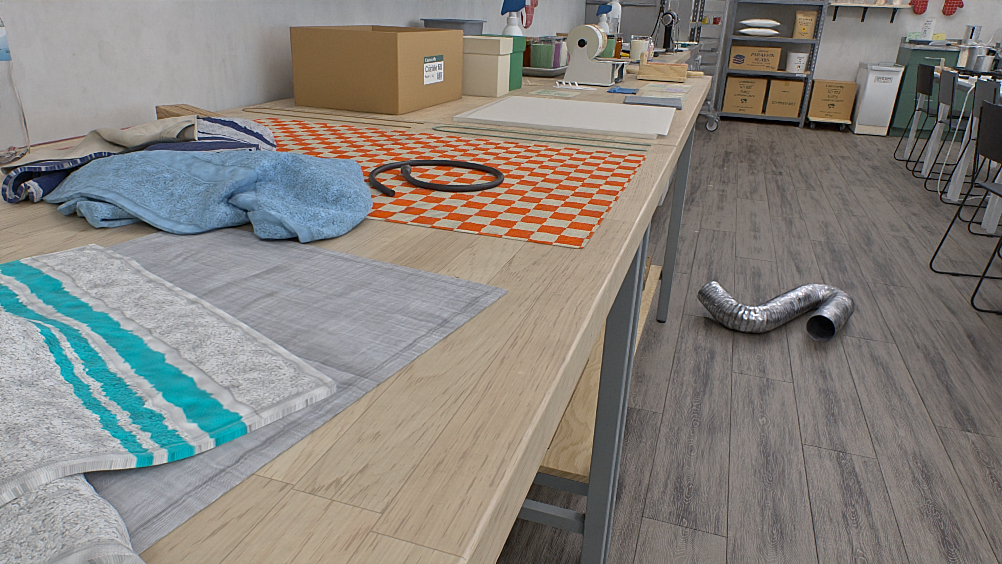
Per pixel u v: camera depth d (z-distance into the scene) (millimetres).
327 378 355
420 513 271
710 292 2594
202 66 1166
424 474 294
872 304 2827
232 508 270
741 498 1656
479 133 1082
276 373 357
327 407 337
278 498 276
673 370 2237
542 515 1297
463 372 376
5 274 465
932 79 5151
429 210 666
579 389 1681
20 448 267
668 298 2528
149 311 419
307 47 1235
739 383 2175
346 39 1204
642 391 2105
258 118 1132
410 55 1226
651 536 1524
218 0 1178
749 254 3361
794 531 1557
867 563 1474
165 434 302
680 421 1959
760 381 2192
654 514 1591
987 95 3901
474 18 2318
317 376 356
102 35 973
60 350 351
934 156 5133
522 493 326
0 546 229
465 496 282
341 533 259
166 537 254
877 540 1540
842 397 2119
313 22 1449
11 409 290
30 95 887
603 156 946
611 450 1189
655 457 1795
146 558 244
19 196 629
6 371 315
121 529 233
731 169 5208
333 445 310
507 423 332
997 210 3816
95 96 978
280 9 1339
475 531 263
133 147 694
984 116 2843
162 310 421
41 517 234
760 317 2464
